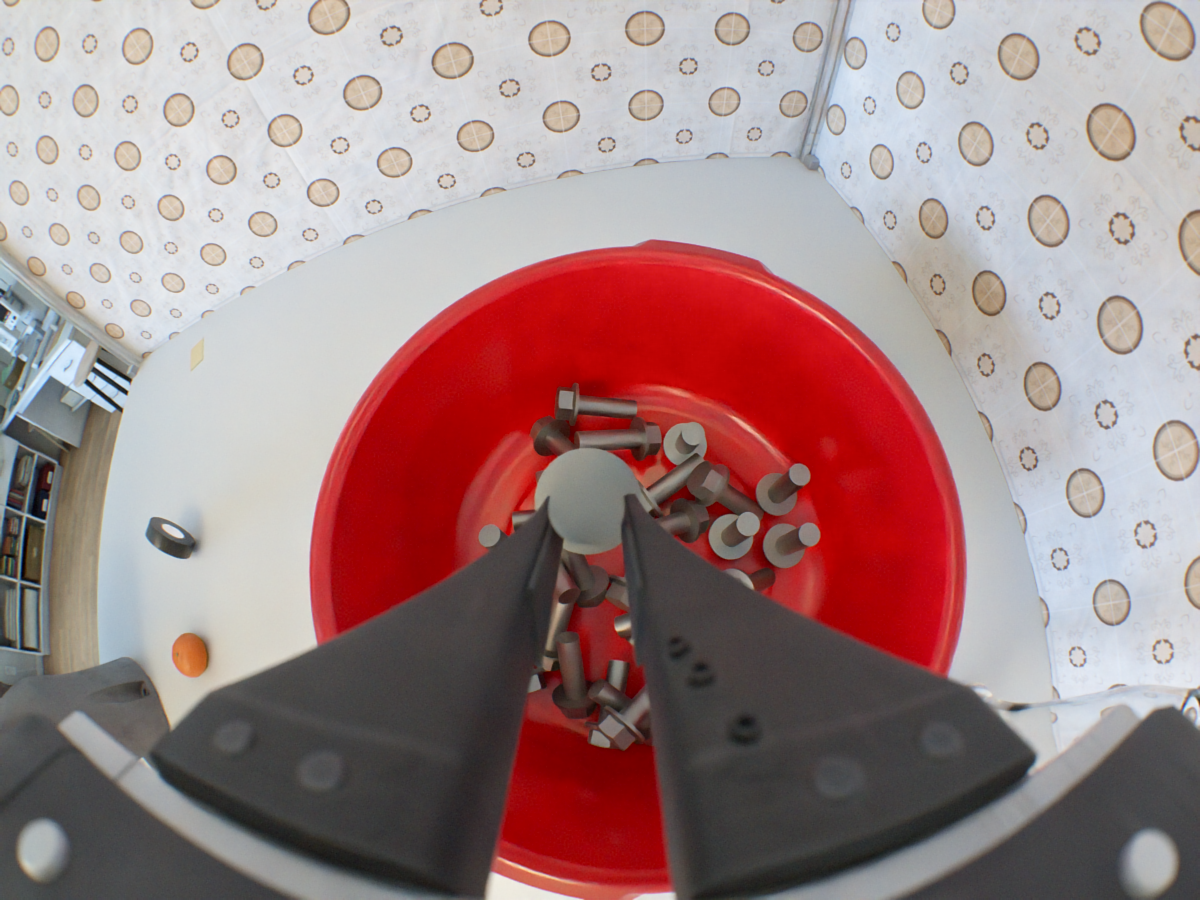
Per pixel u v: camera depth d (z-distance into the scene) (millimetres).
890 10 220
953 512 187
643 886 132
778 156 517
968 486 324
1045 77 117
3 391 1039
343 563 216
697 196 481
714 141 487
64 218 199
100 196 222
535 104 399
